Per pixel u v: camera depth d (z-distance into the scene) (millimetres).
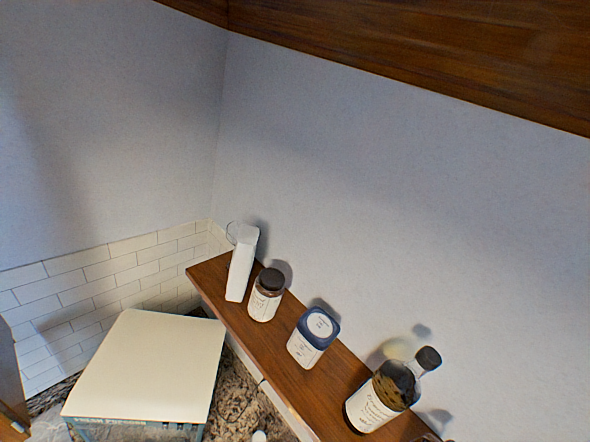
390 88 427
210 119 763
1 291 609
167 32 561
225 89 727
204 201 940
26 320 696
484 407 464
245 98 680
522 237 361
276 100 607
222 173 859
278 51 564
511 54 296
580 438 377
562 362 368
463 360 467
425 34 344
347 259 590
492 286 403
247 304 689
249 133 707
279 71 577
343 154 522
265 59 596
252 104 667
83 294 781
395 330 552
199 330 835
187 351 770
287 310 711
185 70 633
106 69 522
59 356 851
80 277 741
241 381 1182
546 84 291
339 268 615
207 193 928
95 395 623
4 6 390
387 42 390
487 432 473
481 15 284
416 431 541
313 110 543
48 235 622
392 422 543
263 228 784
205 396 687
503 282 391
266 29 549
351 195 536
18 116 469
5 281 603
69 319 796
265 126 656
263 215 766
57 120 512
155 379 686
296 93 561
